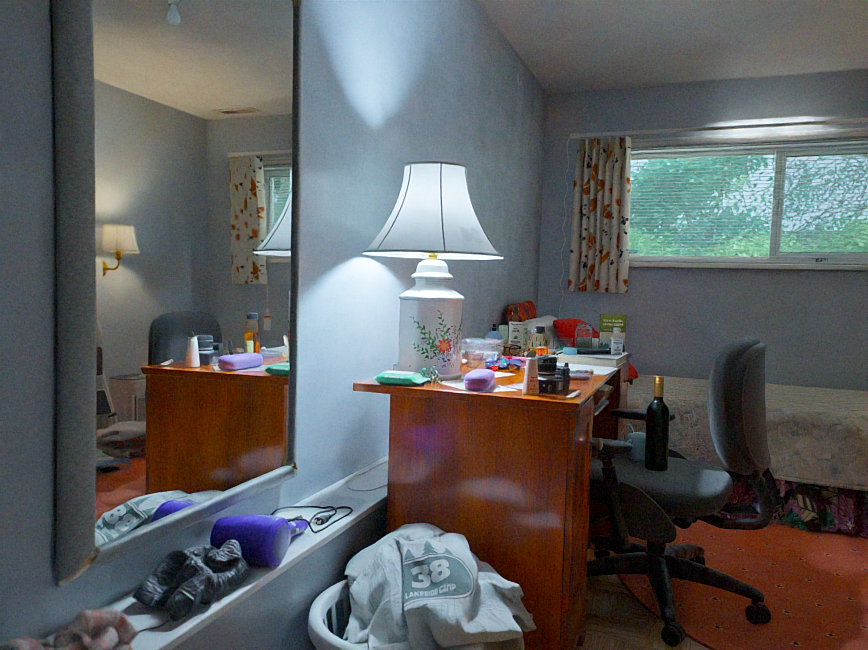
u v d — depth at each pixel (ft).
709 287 13.869
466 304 10.388
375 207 7.302
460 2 9.454
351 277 6.873
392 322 7.865
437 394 6.041
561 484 5.724
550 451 5.744
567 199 14.777
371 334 7.366
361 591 5.190
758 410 6.839
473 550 6.021
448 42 9.099
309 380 6.217
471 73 10.049
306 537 5.317
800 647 6.722
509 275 12.697
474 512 6.003
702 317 13.938
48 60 3.629
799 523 10.149
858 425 9.967
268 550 4.632
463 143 9.876
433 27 8.581
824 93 13.045
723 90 13.635
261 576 4.606
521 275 13.569
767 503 6.815
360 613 5.127
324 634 4.743
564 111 14.722
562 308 14.913
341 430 6.841
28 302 3.582
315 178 6.140
